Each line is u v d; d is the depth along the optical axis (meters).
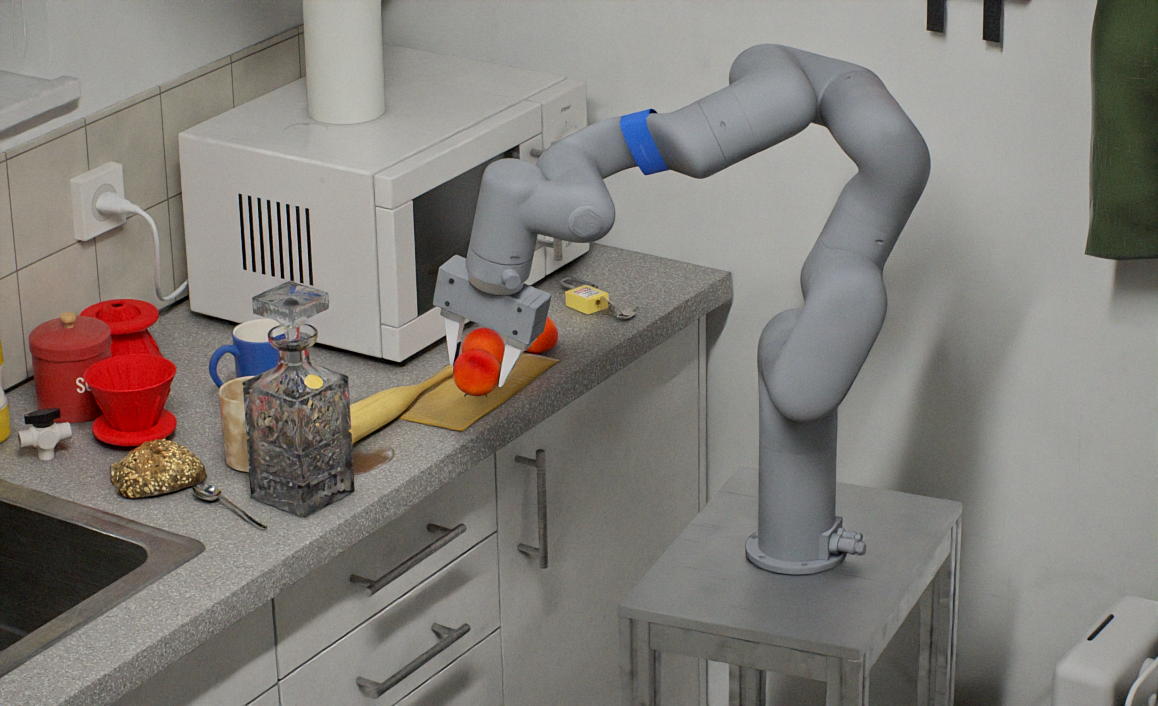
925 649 3.756
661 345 4.029
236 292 3.880
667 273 4.072
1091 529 3.920
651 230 4.149
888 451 4.058
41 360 3.615
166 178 3.931
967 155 3.824
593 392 3.895
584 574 3.974
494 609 3.789
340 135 3.815
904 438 4.036
